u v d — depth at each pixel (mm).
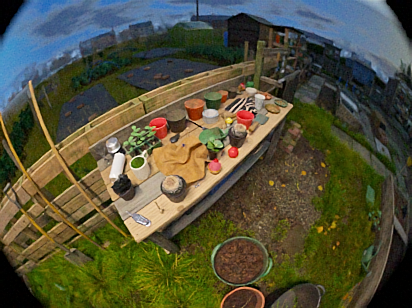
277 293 593
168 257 980
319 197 1349
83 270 653
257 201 1422
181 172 720
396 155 1493
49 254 626
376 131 2272
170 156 783
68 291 379
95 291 555
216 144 751
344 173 1524
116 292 663
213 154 741
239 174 1373
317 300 370
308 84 4038
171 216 577
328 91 3843
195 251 1082
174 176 580
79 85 4754
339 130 2255
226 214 1343
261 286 781
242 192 1512
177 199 581
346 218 1048
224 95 1172
